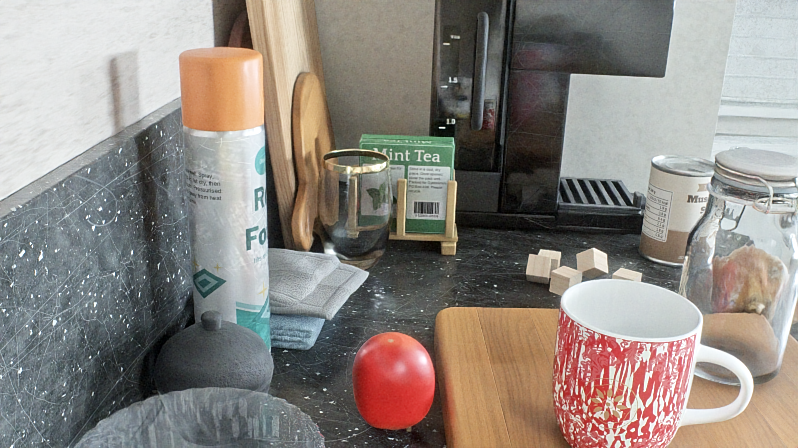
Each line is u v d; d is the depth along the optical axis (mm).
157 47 624
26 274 410
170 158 622
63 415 460
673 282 839
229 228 569
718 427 523
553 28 883
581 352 459
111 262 519
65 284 455
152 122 586
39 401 430
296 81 862
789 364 606
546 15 878
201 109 539
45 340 434
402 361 533
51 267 437
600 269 818
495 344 623
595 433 469
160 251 610
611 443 467
